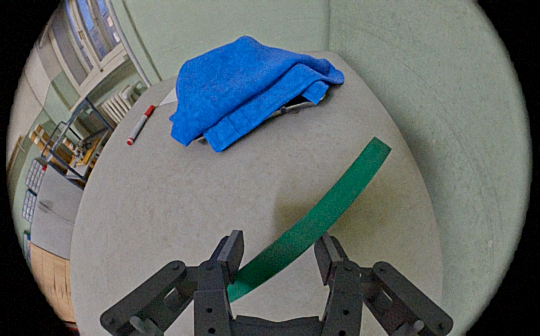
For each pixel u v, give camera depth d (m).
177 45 0.485
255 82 0.196
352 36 0.298
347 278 0.052
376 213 0.138
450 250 0.081
